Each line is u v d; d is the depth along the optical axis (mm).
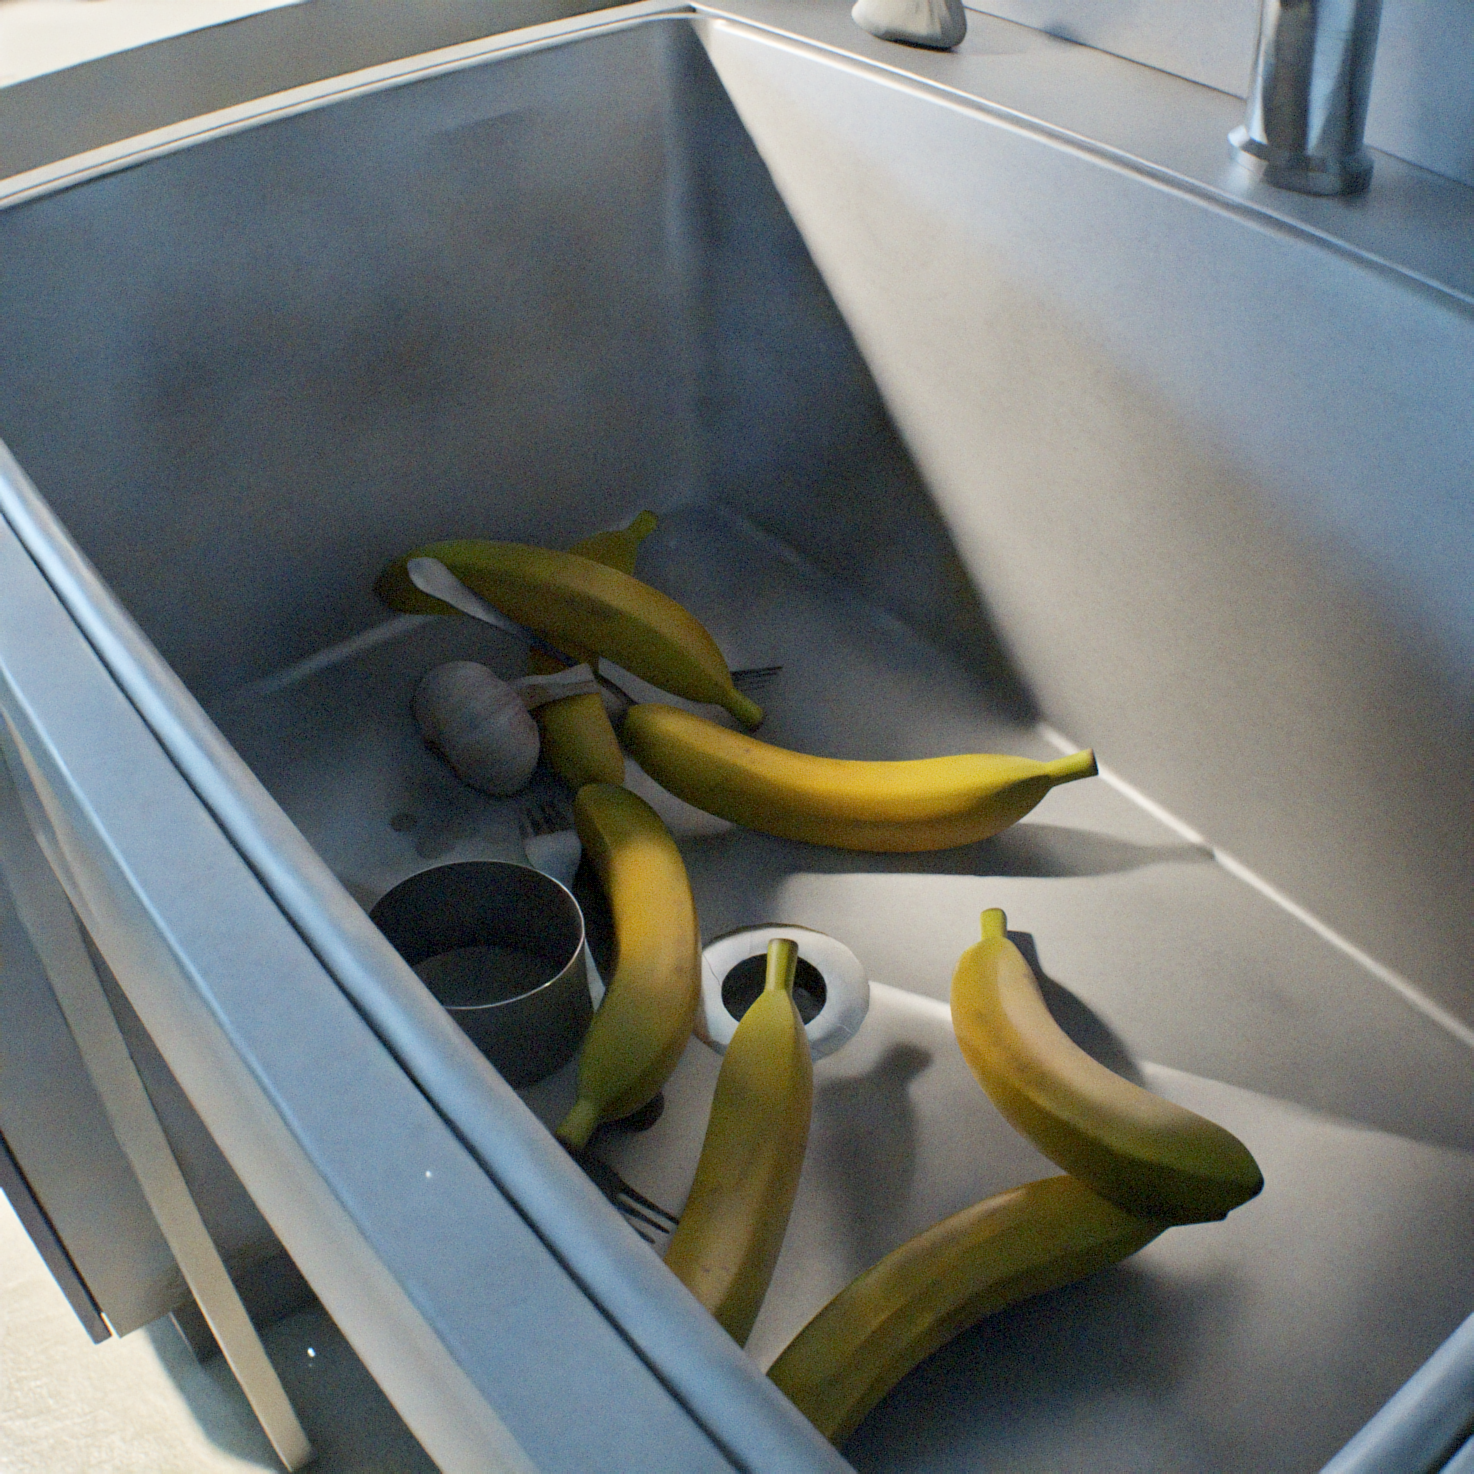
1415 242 482
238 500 662
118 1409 1091
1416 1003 564
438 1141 232
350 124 605
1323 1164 514
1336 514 514
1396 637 514
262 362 636
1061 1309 477
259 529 676
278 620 706
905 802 612
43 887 698
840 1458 196
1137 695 631
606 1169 519
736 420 779
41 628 331
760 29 652
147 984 505
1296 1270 483
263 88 665
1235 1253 489
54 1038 872
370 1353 447
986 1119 534
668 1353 206
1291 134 505
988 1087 509
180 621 673
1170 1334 468
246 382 636
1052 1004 572
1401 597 506
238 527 668
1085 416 591
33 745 318
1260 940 592
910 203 618
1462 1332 204
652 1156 525
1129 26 613
